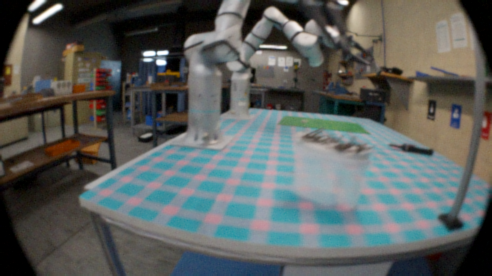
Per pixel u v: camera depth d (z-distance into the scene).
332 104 3.898
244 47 1.404
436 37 1.346
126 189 0.468
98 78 3.909
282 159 0.754
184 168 0.631
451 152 1.231
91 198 0.399
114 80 7.462
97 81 4.005
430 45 1.480
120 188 0.468
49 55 4.463
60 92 1.601
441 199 0.420
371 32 3.086
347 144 0.441
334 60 6.133
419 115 1.808
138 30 7.192
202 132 0.853
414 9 1.631
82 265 0.872
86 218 1.329
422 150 0.844
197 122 0.850
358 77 3.903
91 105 4.078
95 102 4.041
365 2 3.147
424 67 1.655
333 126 1.448
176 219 0.383
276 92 7.546
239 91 1.534
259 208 0.444
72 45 4.114
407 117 2.076
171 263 1.099
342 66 5.205
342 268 0.600
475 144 0.260
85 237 1.122
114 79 7.452
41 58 4.160
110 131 1.968
